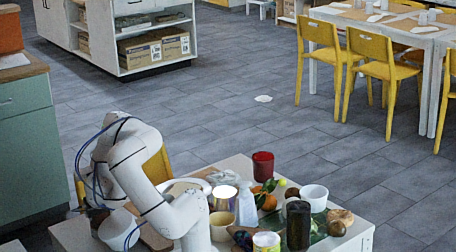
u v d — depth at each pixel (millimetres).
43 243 2903
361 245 1813
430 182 3548
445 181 3558
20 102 2792
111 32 4971
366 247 1832
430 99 4035
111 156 1328
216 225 1791
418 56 4503
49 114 2921
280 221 1837
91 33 5315
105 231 1656
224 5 7745
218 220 1791
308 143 4064
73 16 5717
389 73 3931
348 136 4172
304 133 4218
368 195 3409
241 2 7831
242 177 2108
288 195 1937
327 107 4682
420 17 4202
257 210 1842
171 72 5486
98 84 5175
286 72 5488
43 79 2848
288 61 5803
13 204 2899
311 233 1738
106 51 5154
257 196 1899
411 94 4958
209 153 3912
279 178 2103
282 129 4282
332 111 4604
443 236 3010
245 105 4716
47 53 6091
